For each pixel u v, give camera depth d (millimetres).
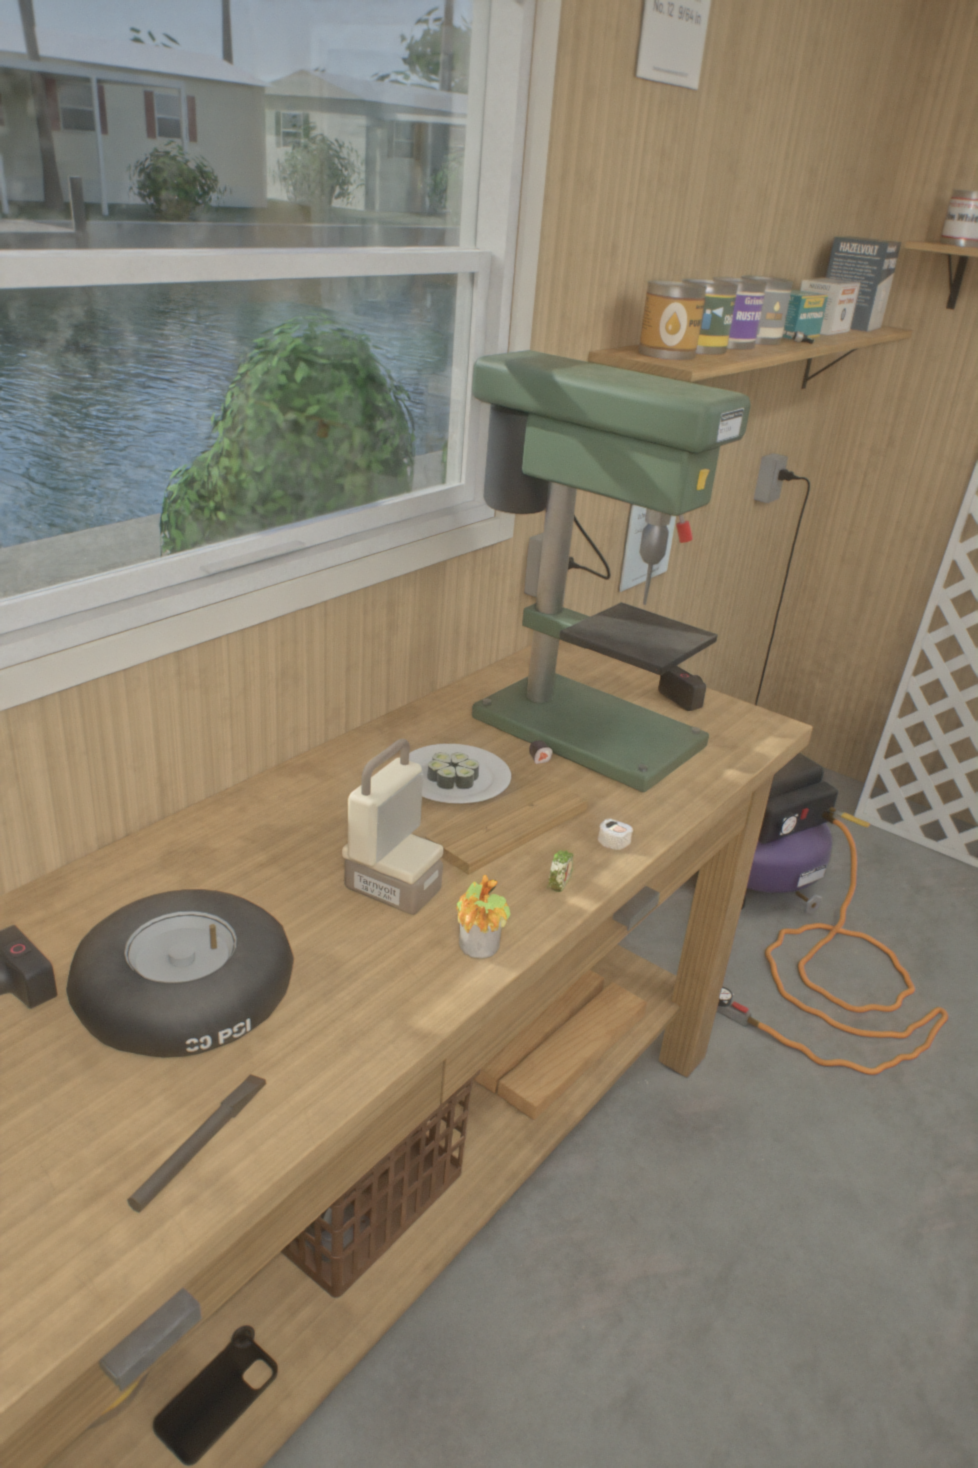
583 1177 2042
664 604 2619
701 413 1437
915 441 3031
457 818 1574
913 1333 1815
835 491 3222
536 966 1316
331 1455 1573
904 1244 1968
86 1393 953
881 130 2646
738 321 2106
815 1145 2155
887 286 2613
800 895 2801
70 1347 850
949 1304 1868
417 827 1405
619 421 1515
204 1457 1395
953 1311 1857
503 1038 1419
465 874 1453
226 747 1572
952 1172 2123
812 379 2862
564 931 1361
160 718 1449
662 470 1521
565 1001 2157
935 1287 1895
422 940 1324
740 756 1814
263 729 1622
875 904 2903
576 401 1547
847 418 3126
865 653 3341
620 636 1685
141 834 1475
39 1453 929
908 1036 2456
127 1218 954
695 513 2575
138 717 1418
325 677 1694
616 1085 2254
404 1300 1608
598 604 2344
